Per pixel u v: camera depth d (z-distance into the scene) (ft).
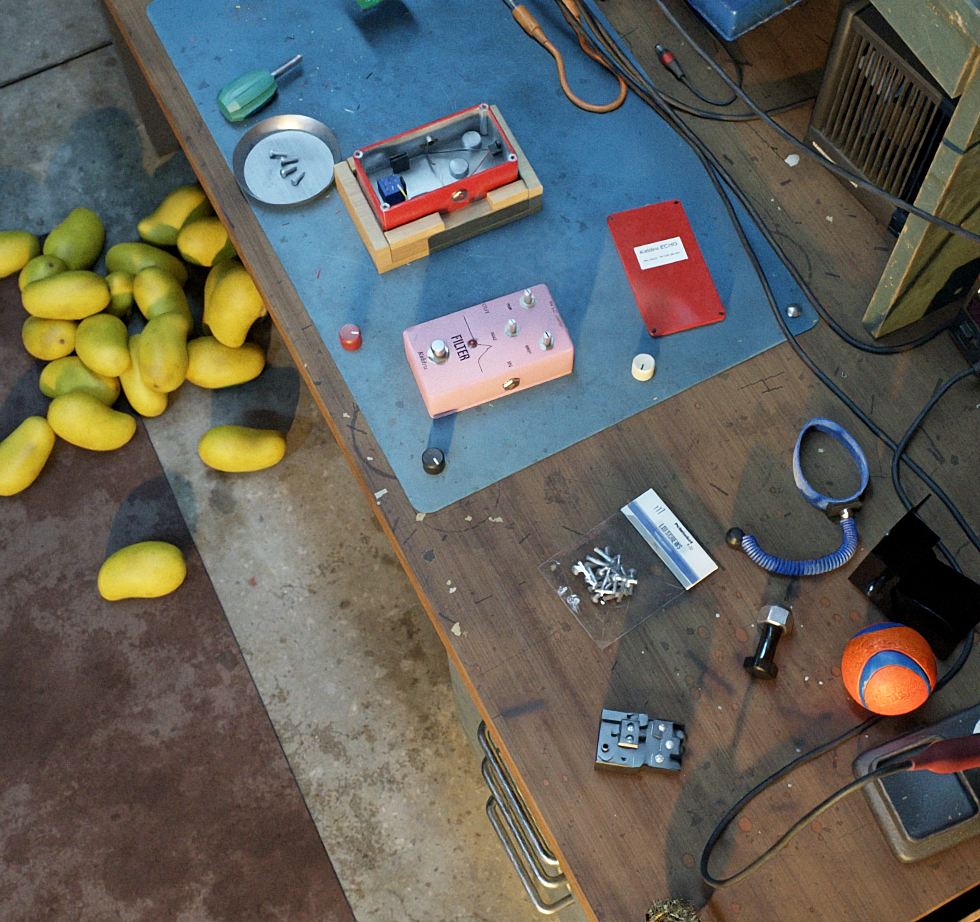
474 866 5.559
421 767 5.729
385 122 4.016
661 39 4.140
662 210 3.853
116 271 6.562
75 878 5.551
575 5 4.146
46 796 5.689
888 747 3.197
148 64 4.126
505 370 3.524
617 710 3.212
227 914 5.485
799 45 4.124
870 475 3.535
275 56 4.123
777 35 4.141
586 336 3.708
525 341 3.558
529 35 4.144
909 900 3.099
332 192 3.915
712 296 3.734
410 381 3.658
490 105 4.036
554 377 3.648
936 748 2.641
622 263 3.791
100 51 7.341
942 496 3.492
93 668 5.914
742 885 3.117
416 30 4.158
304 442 6.361
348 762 5.741
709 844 3.121
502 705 3.297
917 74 3.375
